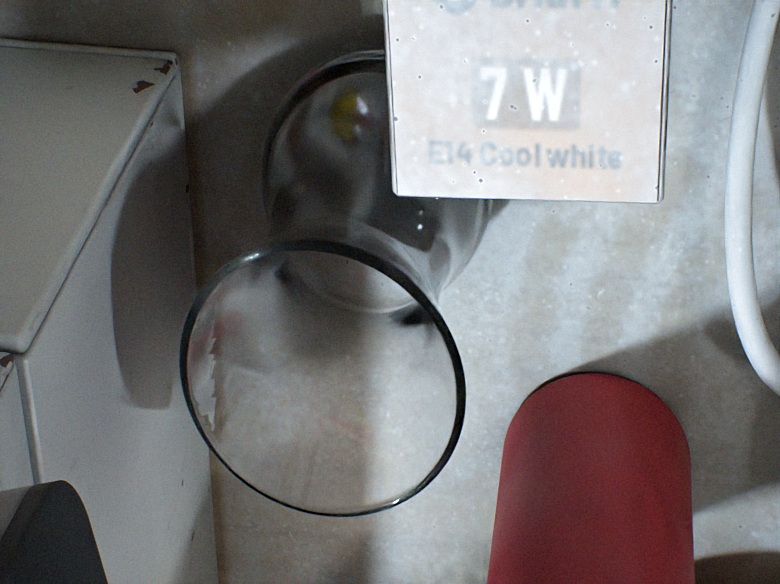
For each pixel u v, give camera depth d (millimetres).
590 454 370
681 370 393
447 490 425
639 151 232
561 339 394
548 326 393
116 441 340
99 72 360
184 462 403
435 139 237
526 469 377
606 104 229
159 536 383
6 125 340
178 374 390
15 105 347
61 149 332
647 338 390
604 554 343
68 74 359
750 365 389
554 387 396
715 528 417
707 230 372
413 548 438
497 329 396
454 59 230
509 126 234
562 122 232
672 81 354
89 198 316
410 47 230
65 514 98
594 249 379
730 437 401
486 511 427
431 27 228
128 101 349
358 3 357
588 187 237
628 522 352
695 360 391
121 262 334
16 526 92
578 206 374
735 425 399
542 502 362
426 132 236
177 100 370
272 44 365
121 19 368
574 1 222
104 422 330
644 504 360
